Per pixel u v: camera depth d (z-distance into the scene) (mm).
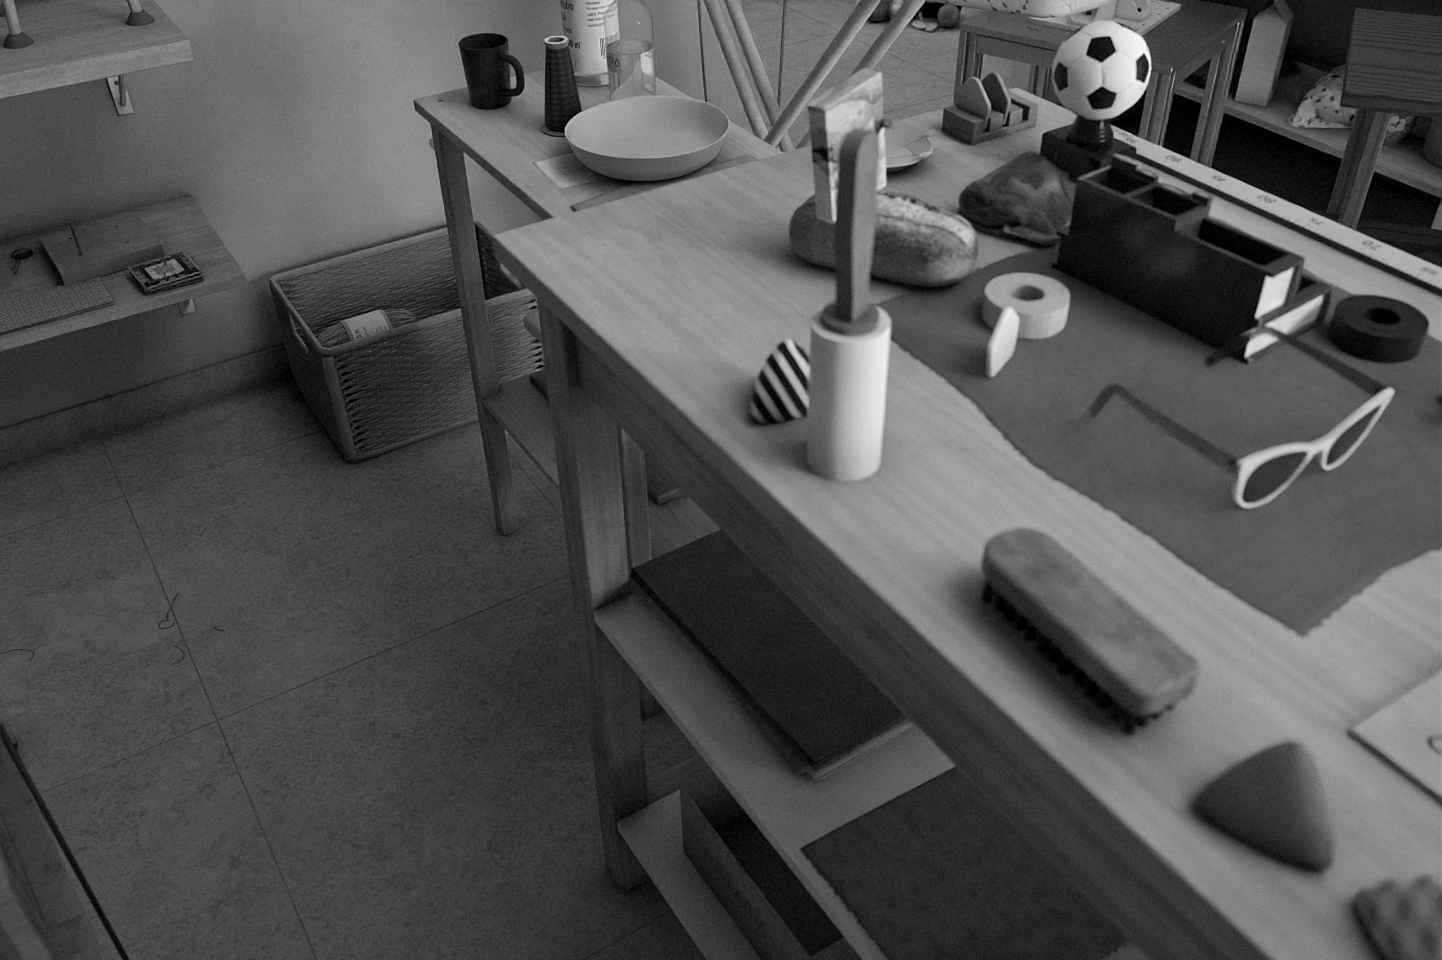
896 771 1078
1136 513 749
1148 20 2544
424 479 2186
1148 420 823
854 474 777
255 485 2182
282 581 1986
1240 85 2864
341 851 1585
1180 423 819
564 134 1537
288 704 1781
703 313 943
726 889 1322
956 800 1048
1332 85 2716
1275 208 1048
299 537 2070
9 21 1642
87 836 1610
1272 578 702
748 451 806
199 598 1958
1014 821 720
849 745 1075
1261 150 3198
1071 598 641
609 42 1638
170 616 1928
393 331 2128
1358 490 762
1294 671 648
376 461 2230
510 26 2333
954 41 3875
